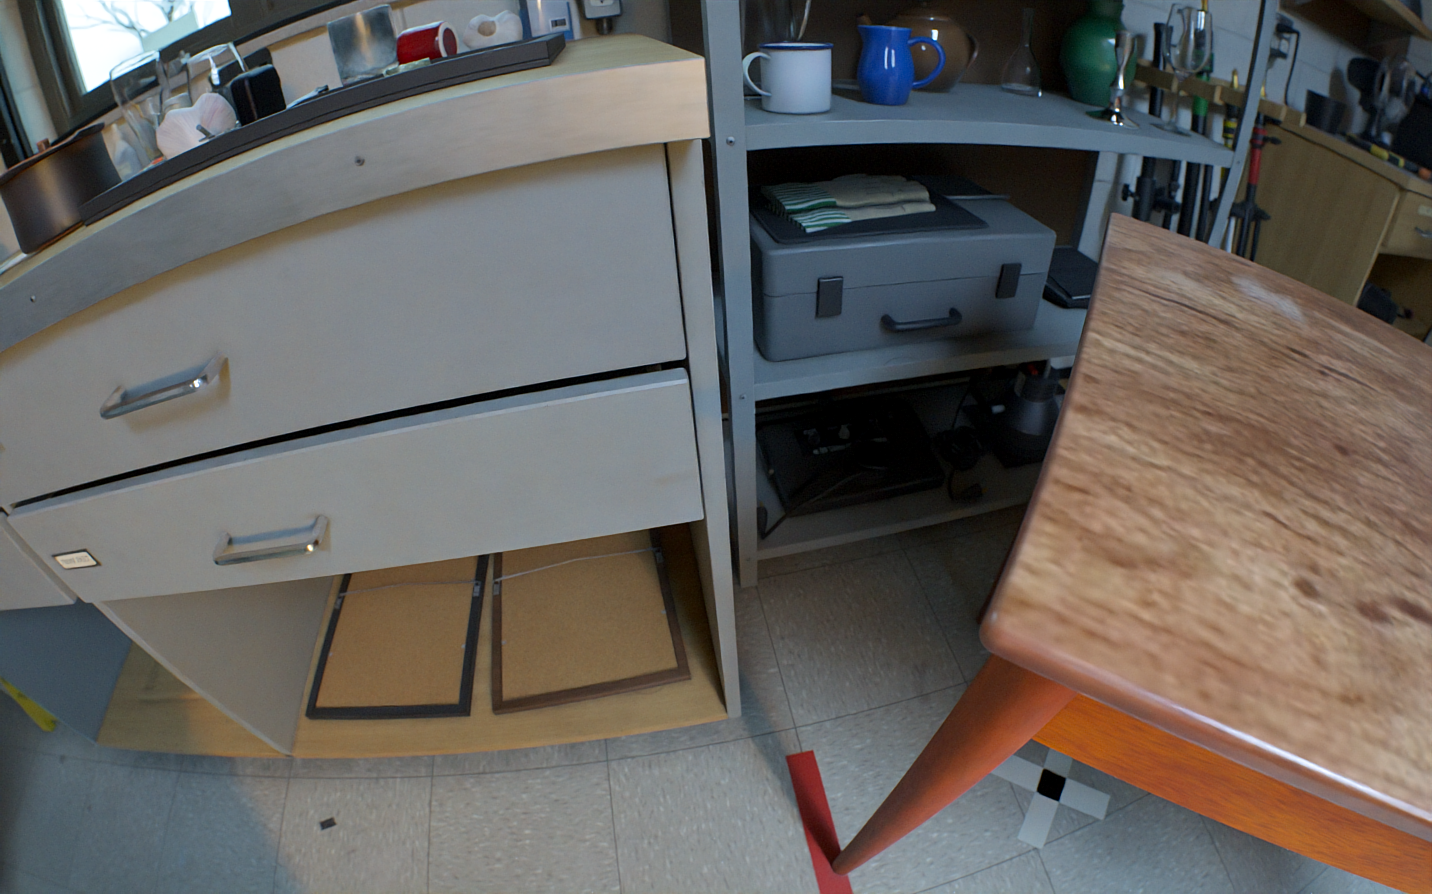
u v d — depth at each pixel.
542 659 0.886
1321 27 0.747
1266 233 1.015
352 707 0.813
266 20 0.721
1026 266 0.770
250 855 0.683
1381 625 0.155
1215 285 0.394
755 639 1.004
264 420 0.348
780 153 0.925
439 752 0.785
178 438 0.338
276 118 0.284
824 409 1.223
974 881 0.657
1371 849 0.138
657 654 0.885
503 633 0.924
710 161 0.917
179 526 0.392
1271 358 0.310
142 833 0.665
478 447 0.400
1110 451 0.255
